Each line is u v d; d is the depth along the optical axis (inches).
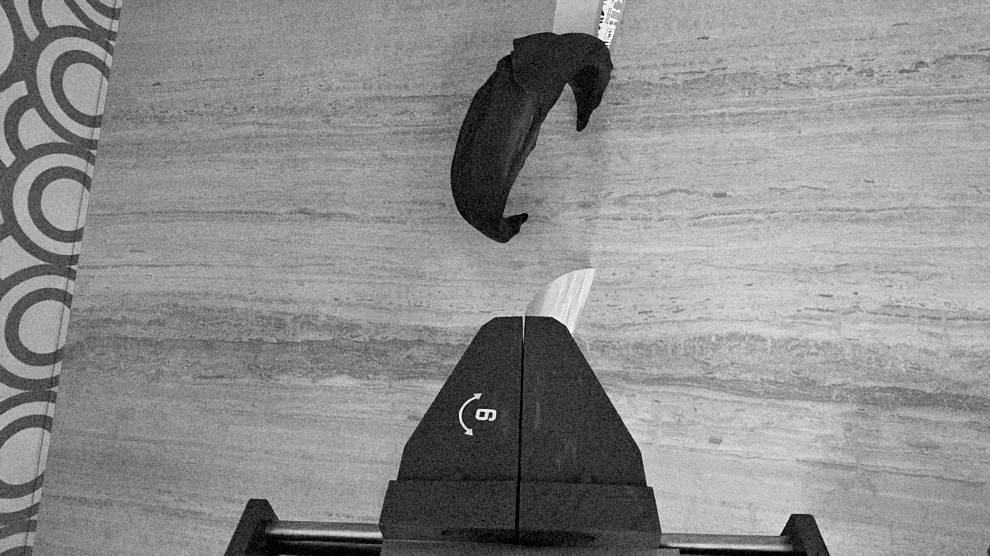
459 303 18.46
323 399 19.15
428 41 20.16
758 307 16.24
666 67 17.91
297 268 20.13
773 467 15.55
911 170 15.77
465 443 6.19
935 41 16.10
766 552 5.25
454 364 18.21
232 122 21.77
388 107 20.17
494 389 6.80
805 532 5.12
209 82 22.33
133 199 22.42
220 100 22.07
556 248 17.94
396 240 19.34
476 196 13.65
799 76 16.88
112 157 23.01
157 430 20.59
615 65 18.34
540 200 18.30
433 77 19.90
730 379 16.15
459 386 6.88
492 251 18.44
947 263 15.23
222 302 20.70
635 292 17.15
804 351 15.78
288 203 20.62
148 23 23.60
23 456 20.78
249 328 20.26
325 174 20.41
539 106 11.97
